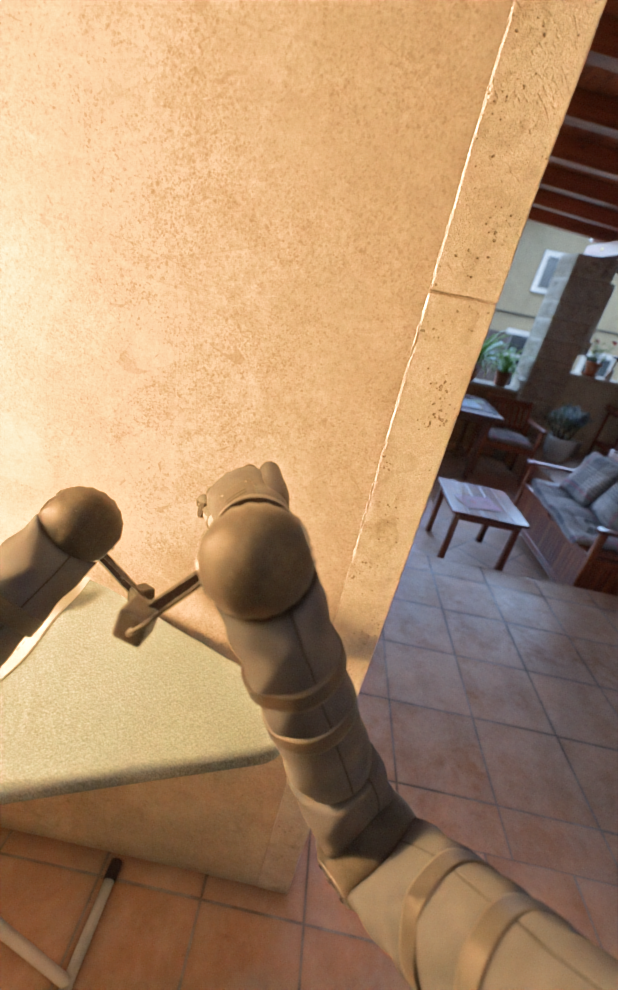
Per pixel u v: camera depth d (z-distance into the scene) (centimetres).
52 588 37.8
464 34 42.1
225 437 61.8
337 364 56.0
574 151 300.6
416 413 57.2
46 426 64.2
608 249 465.8
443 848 32.3
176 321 56.0
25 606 36.6
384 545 65.9
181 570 72.4
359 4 42.0
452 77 43.4
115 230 52.4
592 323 502.5
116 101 47.2
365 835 36.8
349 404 58.0
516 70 42.5
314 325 54.4
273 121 46.4
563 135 297.8
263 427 60.6
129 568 73.4
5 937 83.1
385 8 41.9
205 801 98.9
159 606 31.7
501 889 28.2
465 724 166.2
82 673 55.8
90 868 108.9
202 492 65.9
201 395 59.7
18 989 90.1
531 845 132.2
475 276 50.0
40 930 98.1
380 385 56.5
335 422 59.2
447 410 56.6
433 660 193.1
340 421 59.1
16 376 61.5
